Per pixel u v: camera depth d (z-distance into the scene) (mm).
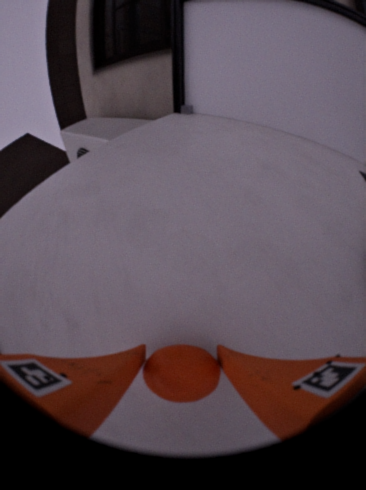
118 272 136
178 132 440
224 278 134
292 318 90
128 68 837
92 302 106
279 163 306
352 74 222
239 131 457
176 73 536
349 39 143
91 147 749
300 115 431
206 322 101
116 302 111
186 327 97
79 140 794
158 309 110
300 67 330
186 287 128
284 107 448
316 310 88
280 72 380
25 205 200
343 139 372
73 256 142
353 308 69
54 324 73
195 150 344
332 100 328
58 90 1625
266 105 480
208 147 357
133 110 1045
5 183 1649
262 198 222
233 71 461
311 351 55
